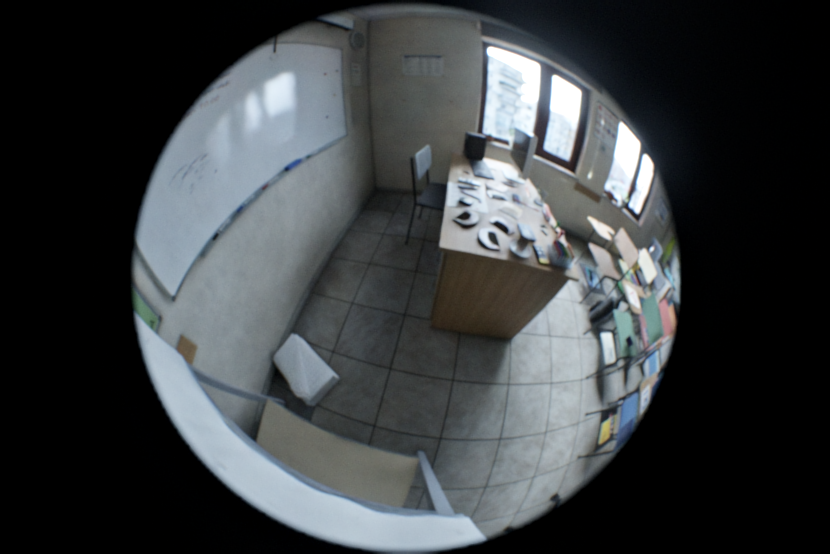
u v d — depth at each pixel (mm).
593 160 1132
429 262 1688
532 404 914
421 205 1462
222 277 626
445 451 792
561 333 1222
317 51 443
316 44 368
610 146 791
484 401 985
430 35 635
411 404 1003
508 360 1145
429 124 1634
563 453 554
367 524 83
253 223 782
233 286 709
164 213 194
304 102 723
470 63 883
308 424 704
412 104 1465
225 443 115
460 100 1312
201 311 488
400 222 2035
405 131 1756
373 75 1184
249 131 486
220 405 484
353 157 1662
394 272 1621
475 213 876
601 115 547
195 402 141
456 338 1271
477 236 769
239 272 744
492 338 1257
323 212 1462
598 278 1359
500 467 651
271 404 733
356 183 1901
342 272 1622
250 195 686
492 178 1155
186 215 329
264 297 969
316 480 475
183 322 364
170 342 256
